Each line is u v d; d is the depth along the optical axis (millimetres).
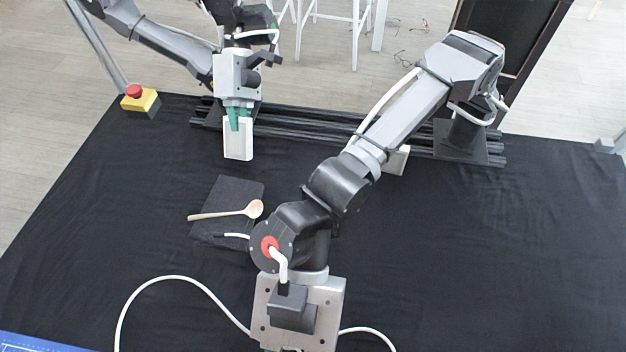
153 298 676
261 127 899
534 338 627
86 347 628
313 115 938
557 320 644
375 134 431
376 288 682
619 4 2533
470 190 807
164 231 758
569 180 819
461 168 842
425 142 880
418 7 2539
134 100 915
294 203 385
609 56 2196
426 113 442
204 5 654
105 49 901
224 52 703
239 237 733
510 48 1298
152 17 2511
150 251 732
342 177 395
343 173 399
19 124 1927
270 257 371
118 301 674
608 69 2125
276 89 2059
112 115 960
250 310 662
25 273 708
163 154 879
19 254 731
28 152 1812
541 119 1896
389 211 778
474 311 655
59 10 2584
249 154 754
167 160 868
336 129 899
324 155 870
